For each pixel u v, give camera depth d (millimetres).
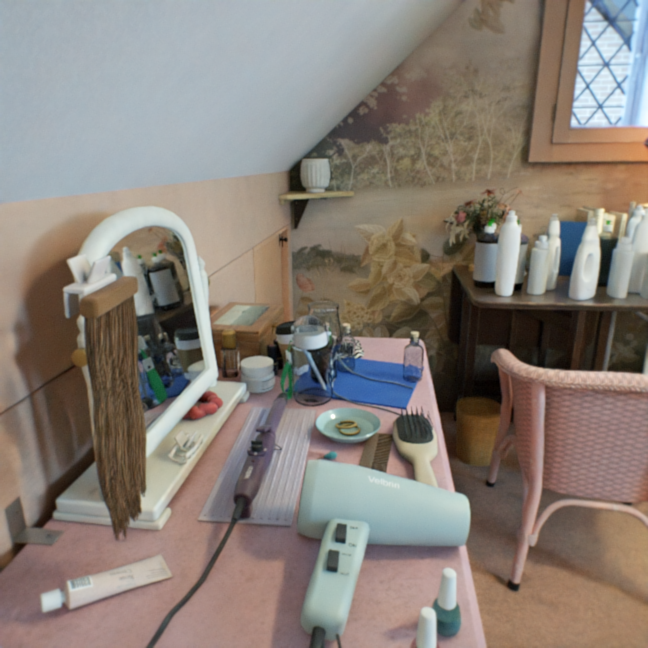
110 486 480
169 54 597
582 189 2225
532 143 2153
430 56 2144
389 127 2245
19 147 523
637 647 1350
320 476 593
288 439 841
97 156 680
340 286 2484
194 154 1007
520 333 2408
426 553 599
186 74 677
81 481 691
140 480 552
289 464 772
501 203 2135
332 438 817
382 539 585
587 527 1789
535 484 1473
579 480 1470
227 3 601
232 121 1015
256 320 1155
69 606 518
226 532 602
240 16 655
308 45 976
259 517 658
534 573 1593
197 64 677
